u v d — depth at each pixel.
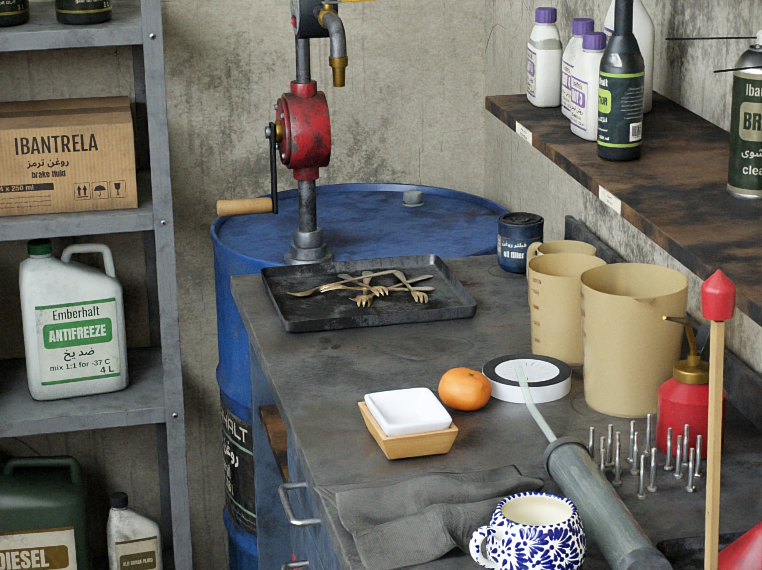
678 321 1.922
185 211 3.371
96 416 3.105
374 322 2.504
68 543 3.259
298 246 2.926
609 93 2.053
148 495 3.548
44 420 3.085
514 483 1.924
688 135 2.208
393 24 3.342
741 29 2.162
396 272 2.721
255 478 2.852
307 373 2.335
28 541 3.244
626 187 1.967
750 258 1.701
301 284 2.697
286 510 2.133
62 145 2.980
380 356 2.393
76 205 3.018
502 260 2.739
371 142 3.409
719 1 2.224
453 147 3.450
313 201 2.904
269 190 3.395
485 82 3.412
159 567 3.332
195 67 3.284
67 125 2.977
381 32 3.342
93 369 3.166
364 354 2.402
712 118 2.279
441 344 2.436
